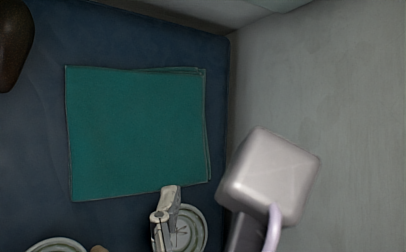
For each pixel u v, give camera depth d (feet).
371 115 1.581
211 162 2.152
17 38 1.482
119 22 1.930
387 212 1.482
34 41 1.712
